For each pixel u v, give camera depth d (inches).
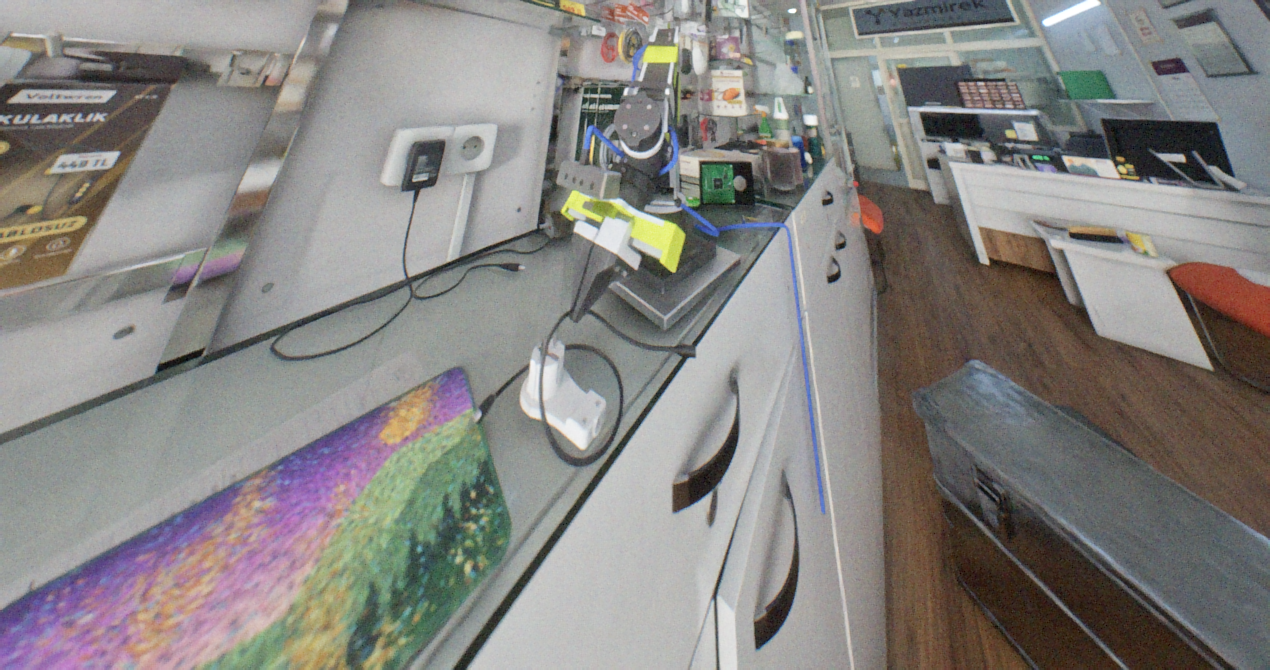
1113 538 23.71
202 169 12.83
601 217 13.46
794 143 44.22
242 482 7.65
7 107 8.19
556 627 6.79
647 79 19.73
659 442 10.18
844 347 33.87
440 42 21.06
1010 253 86.20
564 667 6.77
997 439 30.51
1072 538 24.04
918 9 181.05
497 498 7.44
